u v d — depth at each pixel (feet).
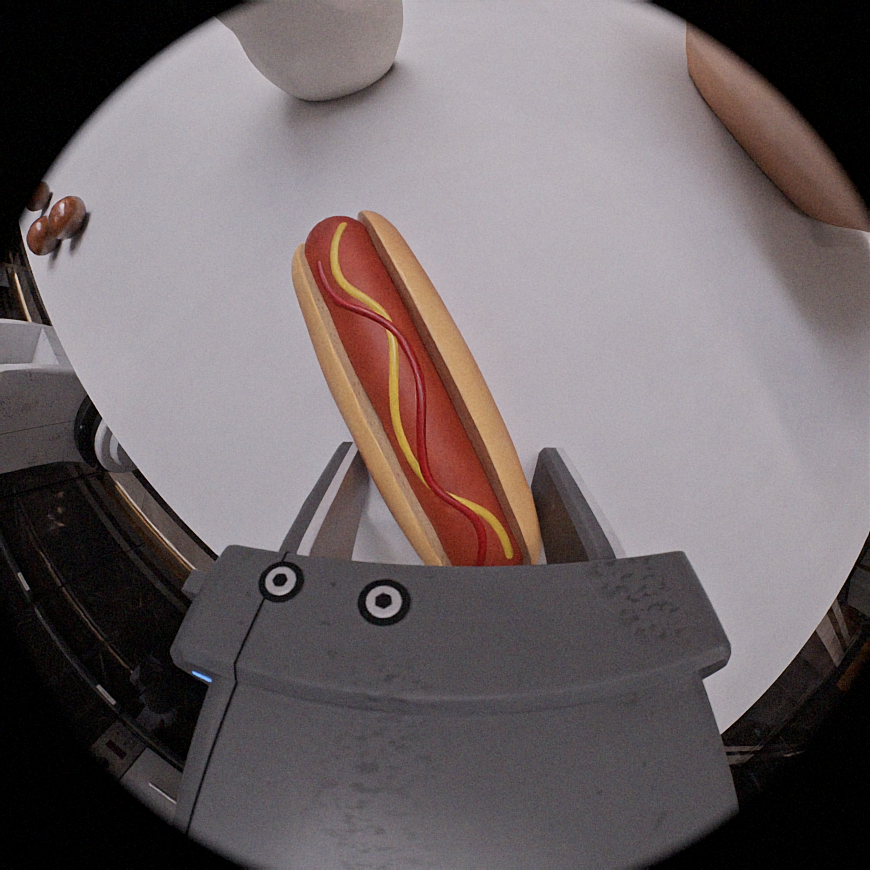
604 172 0.352
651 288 0.373
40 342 0.463
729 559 0.418
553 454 0.348
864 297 0.330
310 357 0.397
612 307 0.379
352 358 0.309
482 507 0.312
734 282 0.363
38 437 0.451
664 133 0.331
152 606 2.337
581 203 0.362
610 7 0.261
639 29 0.273
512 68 0.326
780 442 0.391
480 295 0.383
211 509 0.428
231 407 0.408
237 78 0.324
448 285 0.383
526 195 0.364
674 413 0.393
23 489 1.613
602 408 0.395
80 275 0.383
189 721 1.594
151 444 0.420
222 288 0.388
